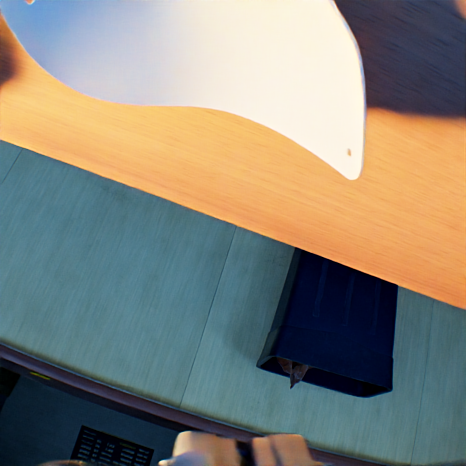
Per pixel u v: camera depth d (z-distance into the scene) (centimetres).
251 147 26.2
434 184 24.6
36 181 229.8
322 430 213.7
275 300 235.8
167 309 220.3
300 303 191.0
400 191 25.9
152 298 220.6
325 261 202.4
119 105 25.9
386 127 22.0
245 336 224.2
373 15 17.0
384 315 196.4
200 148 27.6
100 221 229.9
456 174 23.4
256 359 220.8
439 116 20.4
